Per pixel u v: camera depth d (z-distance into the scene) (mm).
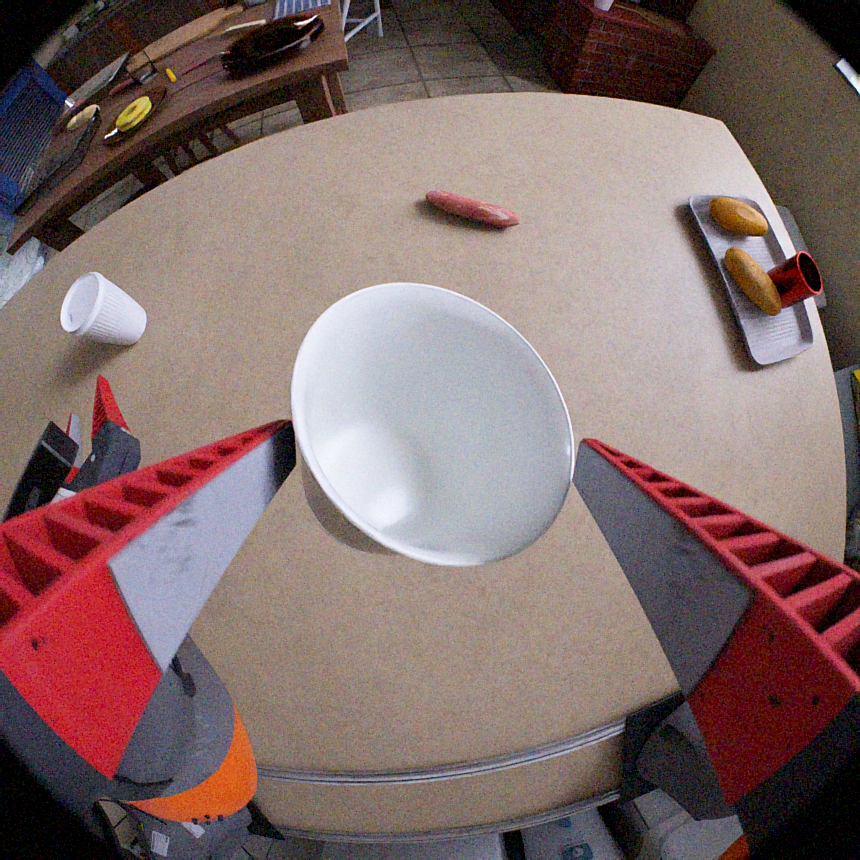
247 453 77
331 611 444
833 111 398
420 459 170
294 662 437
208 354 472
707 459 459
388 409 167
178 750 93
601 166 497
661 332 474
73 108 488
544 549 451
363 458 159
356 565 450
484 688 434
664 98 1218
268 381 469
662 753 349
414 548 86
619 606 443
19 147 686
